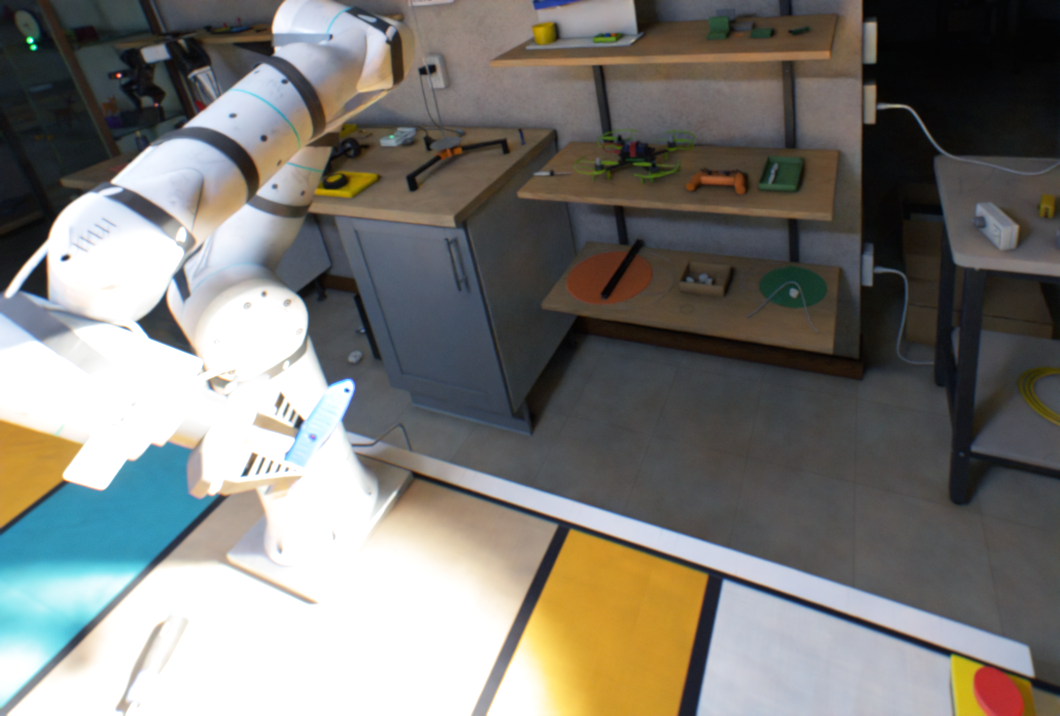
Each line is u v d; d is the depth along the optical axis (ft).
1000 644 2.204
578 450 6.251
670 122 6.335
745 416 6.363
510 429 6.586
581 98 6.639
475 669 2.337
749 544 5.138
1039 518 5.038
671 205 5.177
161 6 8.782
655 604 2.456
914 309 6.842
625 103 6.454
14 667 2.584
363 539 2.849
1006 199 4.854
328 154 2.879
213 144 2.052
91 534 3.142
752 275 6.182
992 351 5.817
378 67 2.676
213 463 2.006
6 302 1.836
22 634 2.714
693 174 5.614
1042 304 6.531
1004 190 4.982
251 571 2.819
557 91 6.723
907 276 7.265
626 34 5.404
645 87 6.295
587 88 6.563
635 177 5.722
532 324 6.515
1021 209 4.696
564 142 6.944
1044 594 4.545
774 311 5.627
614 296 6.168
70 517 3.258
